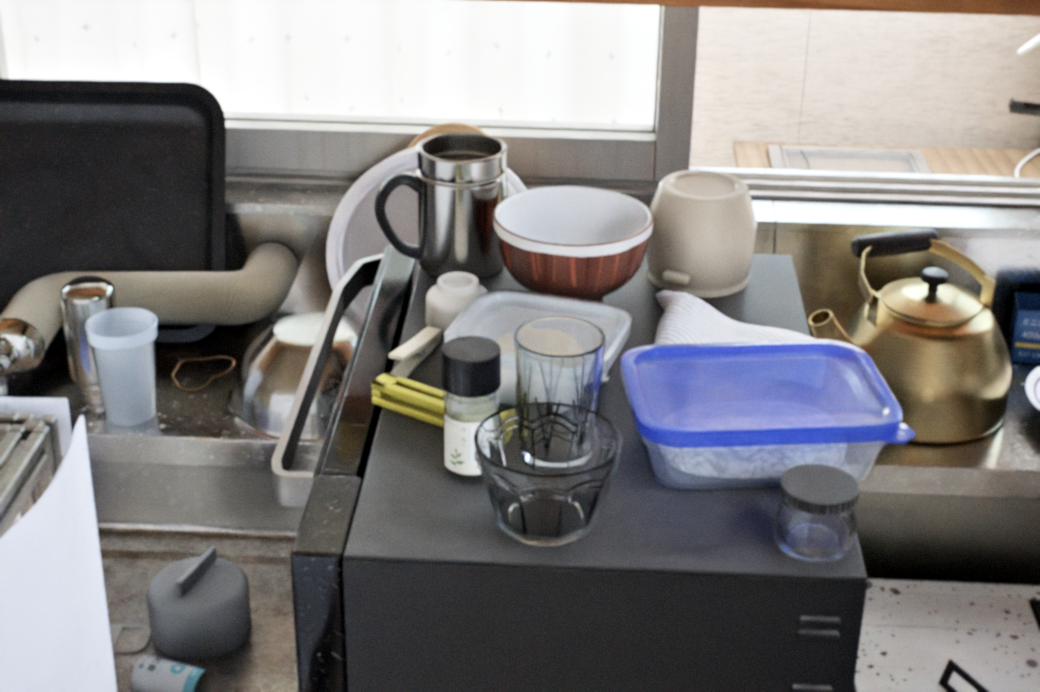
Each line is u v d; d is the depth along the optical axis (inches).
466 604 41.78
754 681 42.38
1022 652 58.90
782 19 126.55
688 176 56.27
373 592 41.77
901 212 71.23
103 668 36.04
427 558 41.27
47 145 71.14
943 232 70.03
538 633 42.06
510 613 41.83
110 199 71.23
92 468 64.57
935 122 129.59
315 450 63.48
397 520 42.79
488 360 42.95
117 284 68.73
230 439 63.50
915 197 72.27
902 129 130.00
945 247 66.75
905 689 56.95
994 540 63.80
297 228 71.64
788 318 53.95
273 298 69.24
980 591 62.23
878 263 70.89
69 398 66.23
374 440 46.51
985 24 125.86
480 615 41.91
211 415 65.14
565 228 56.20
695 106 130.07
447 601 41.77
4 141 71.14
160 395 66.56
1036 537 63.63
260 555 64.19
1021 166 123.75
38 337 65.91
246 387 64.04
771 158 123.32
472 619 41.98
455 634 42.22
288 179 73.27
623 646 42.10
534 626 41.97
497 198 55.34
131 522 65.60
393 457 45.65
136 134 71.08
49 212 71.28
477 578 41.40
